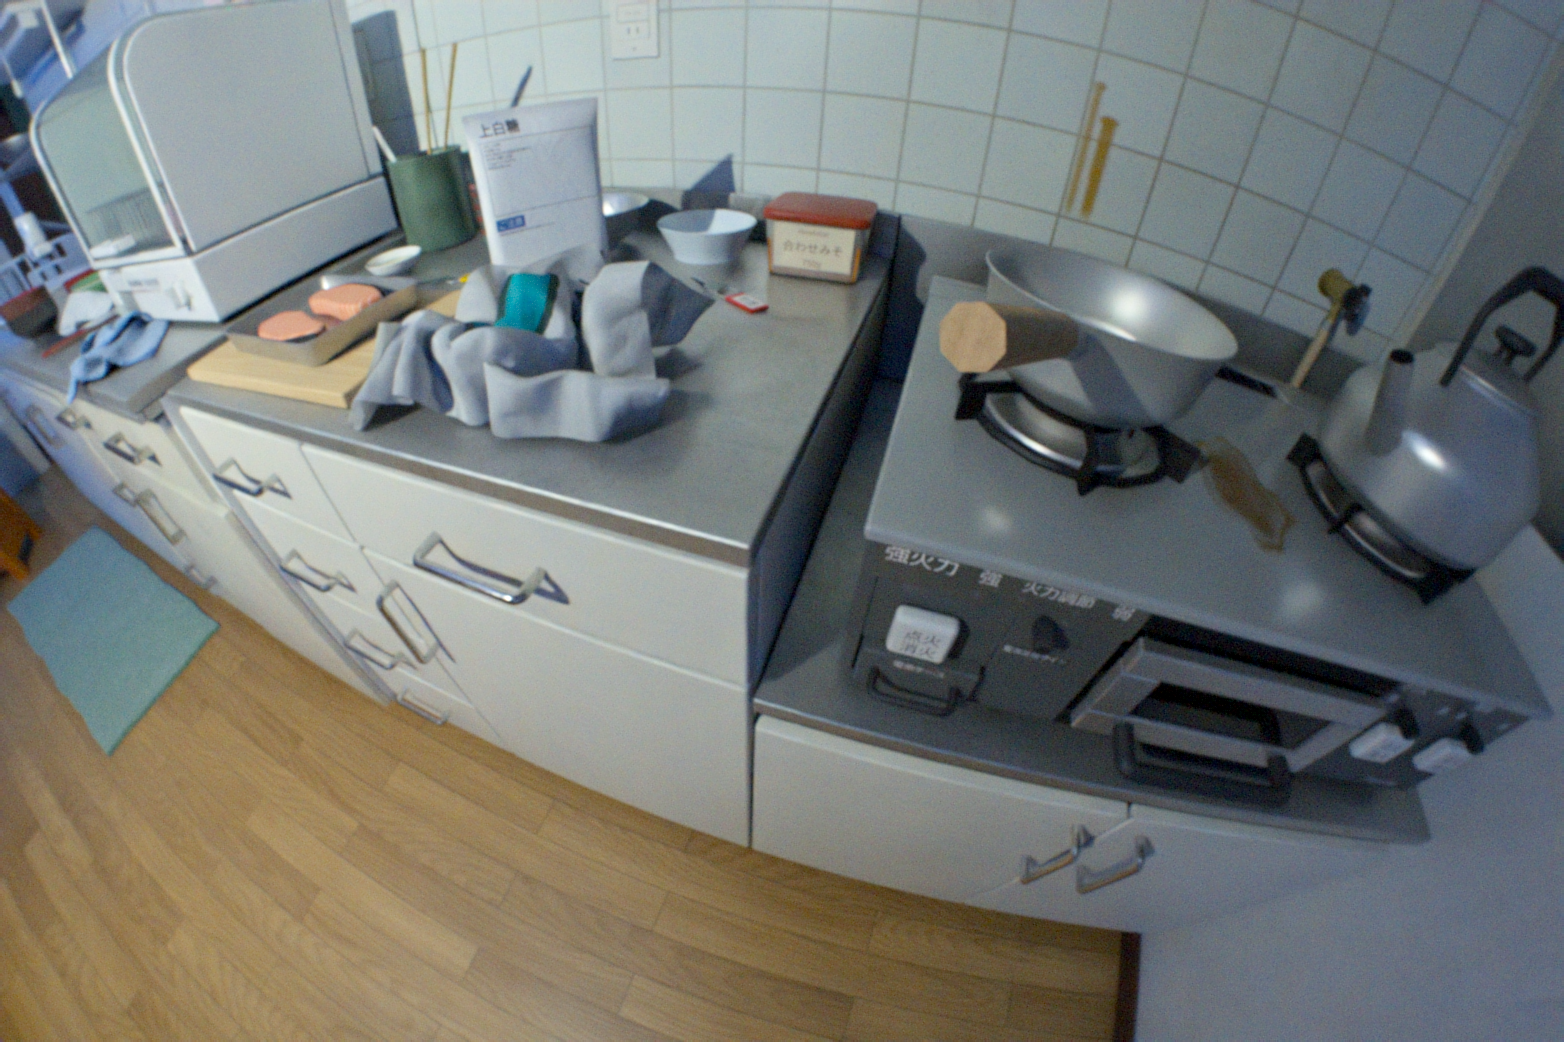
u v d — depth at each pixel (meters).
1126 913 0.624
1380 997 0.287
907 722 0.420
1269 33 0.332
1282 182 0.427
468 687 0.691
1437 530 0.255
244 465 0.479
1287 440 0.424
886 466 0.347
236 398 0.412
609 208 0.671
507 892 0.803
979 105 0.504
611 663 0.466
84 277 0.671
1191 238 0.516
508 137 0.406
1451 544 0.251
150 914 0.615
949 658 0.384
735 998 0.719
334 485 0.423
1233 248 0.502
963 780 0.439
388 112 0.661
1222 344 0.308
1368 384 0.299
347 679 0.919
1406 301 0.435
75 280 0.658
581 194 0.482
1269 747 0.323
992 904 0.718
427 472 0.353
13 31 0.416
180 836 0.734
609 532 0.343
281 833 0.794
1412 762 0.300
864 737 0.419
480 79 0.607
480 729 0.852
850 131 0.569
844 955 0.773
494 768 0.960
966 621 0.350
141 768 0.805
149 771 0.806
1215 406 0.451
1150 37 0.387
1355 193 0.394
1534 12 0.180
